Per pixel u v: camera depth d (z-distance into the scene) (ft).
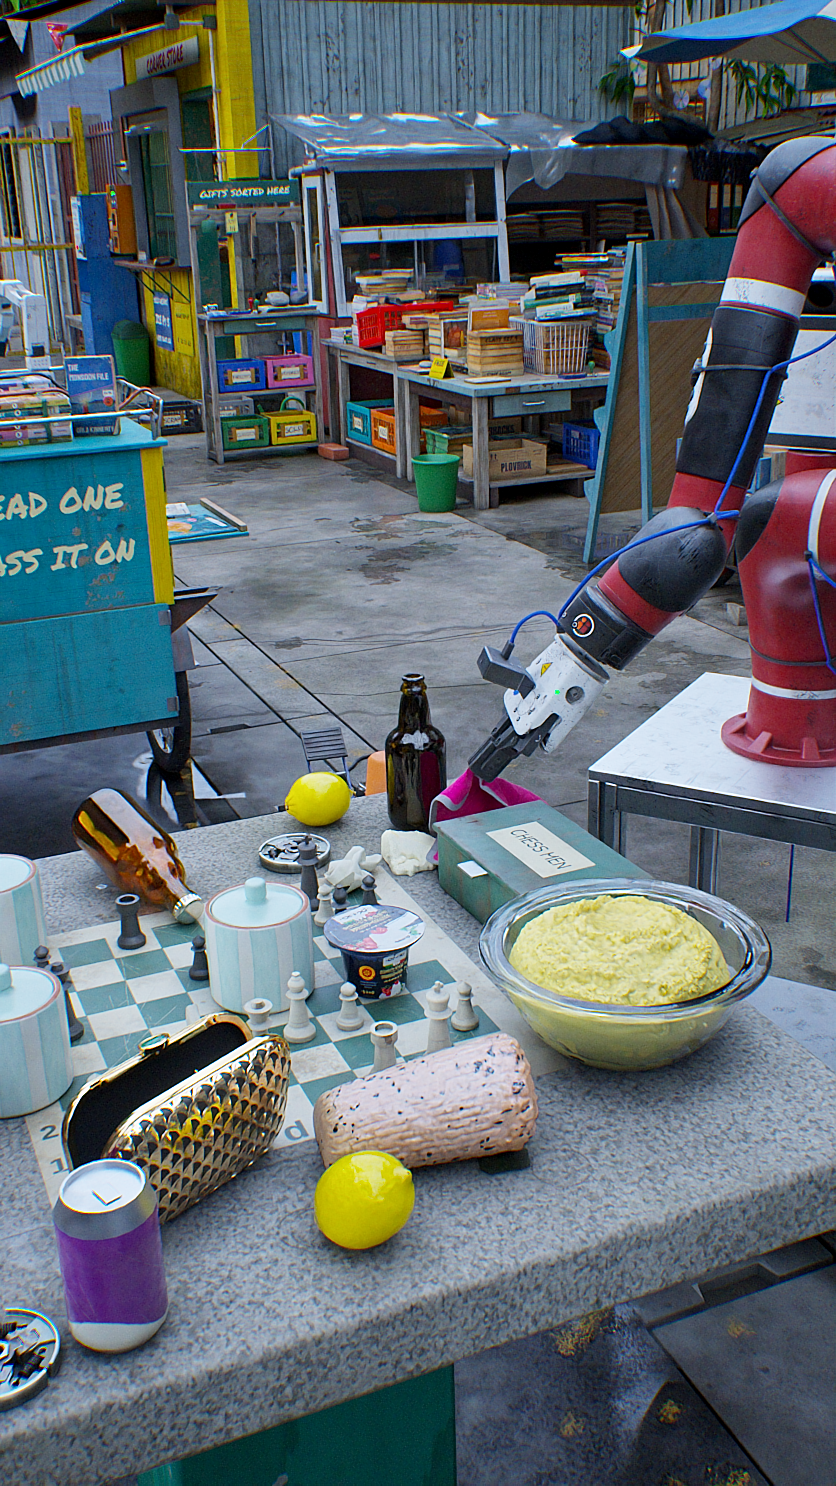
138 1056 3.520
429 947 4.743
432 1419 4.679
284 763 12.728
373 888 4.935
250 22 28.911
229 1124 3.471
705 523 4.841
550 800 11.795
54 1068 3.957
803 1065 4.056
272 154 29.265
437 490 22.101
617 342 17.469
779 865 10.564
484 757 5.197
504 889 4.659
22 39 35.787
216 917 4.353
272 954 4.308
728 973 4.068
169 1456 3.108
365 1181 3.302
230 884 5.220
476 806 5.410
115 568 10.494
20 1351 3.087
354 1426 4.553
